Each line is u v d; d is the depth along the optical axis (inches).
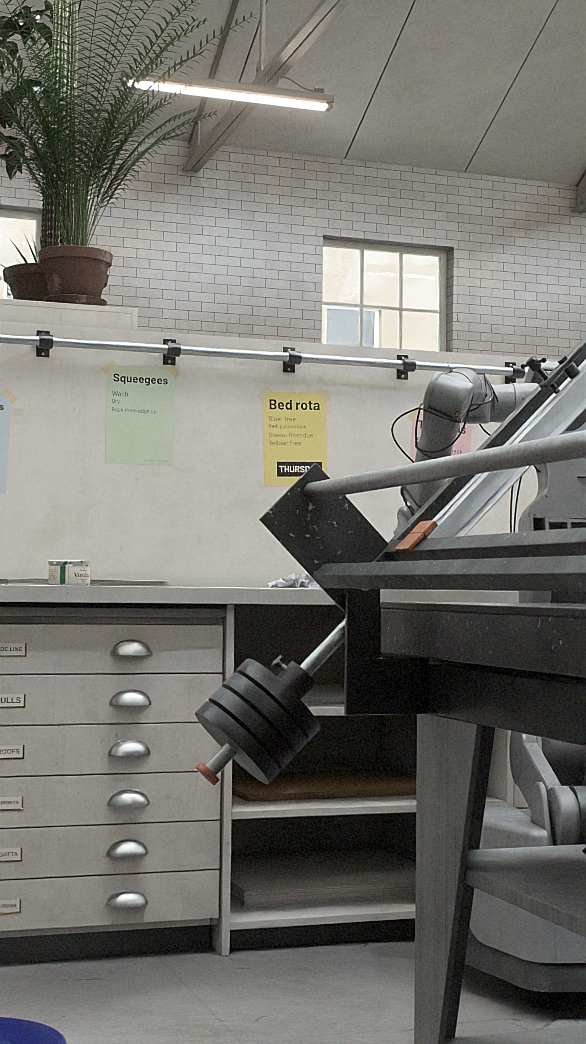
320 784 157.89
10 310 175.41
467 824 93.62
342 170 530.73
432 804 98.31
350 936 148.59
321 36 480.26
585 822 126.30
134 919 140.11
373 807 147.97
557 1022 121.81
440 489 101.88
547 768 134.67
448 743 96.16
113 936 141.78
